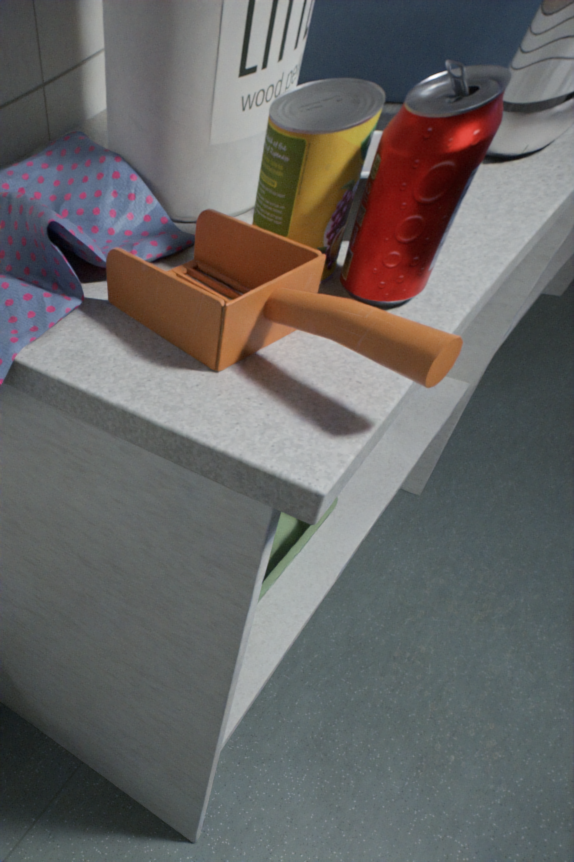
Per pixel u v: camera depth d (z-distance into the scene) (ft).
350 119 1.484
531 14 2.162
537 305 6.703
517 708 4.001
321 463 1.305
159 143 1.832
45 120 2.351
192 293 1.433
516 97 1.972
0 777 3.810
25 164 2.010
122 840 3.570
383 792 3.698
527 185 1.958
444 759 3.810
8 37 2.135
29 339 1.580
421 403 4.218
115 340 1.603
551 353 6.214
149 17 1.681
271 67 1.750
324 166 1.510
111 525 1.820
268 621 3.196
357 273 1.608
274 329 1.534
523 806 3.645
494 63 2.230
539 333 6.418
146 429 1.439
